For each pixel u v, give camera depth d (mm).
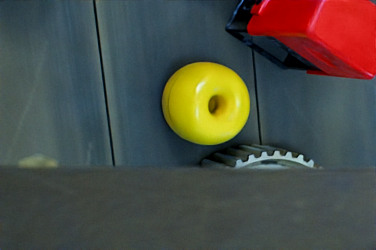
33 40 504
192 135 527
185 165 565
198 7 554
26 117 508
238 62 574
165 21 544
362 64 508
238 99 531
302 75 601
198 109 518
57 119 518
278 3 523
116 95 534
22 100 505
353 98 626
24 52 502
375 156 644
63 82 516
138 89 541
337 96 619
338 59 504
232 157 554
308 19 489
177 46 550
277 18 516
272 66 588
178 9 547
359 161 637
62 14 510
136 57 537
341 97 621
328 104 616
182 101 519
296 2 507
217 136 528
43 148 516
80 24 516
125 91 537
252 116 585
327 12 490
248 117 584
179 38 550
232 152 568
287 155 566
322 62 526
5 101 501
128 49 534
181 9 548
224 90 527
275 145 598
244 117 536
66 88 518
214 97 544
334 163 626
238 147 580
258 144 591
